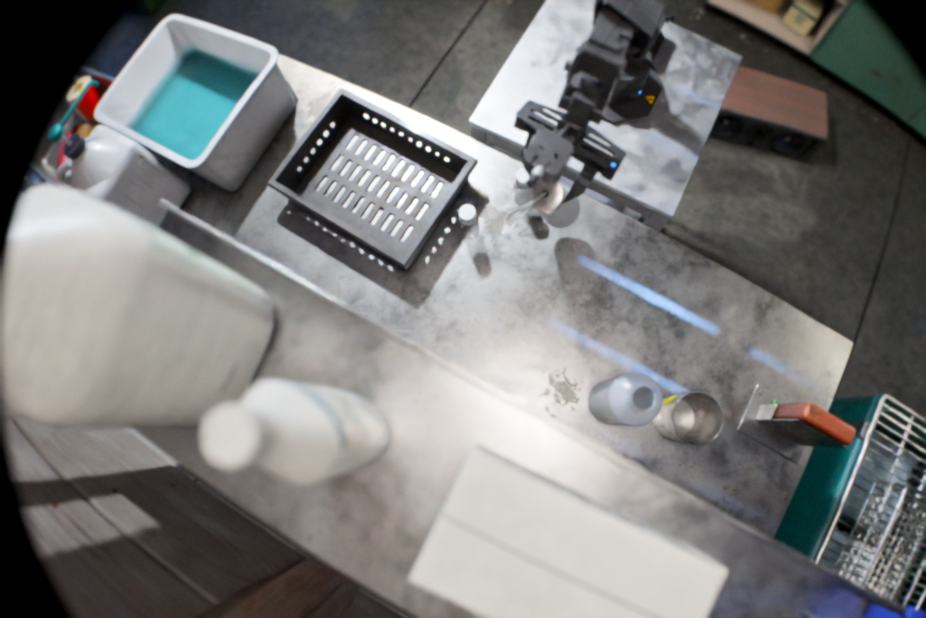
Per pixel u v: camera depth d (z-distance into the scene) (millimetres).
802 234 1821
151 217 872
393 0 2013
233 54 908
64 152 676
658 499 390
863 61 1684
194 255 306
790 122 1700
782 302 902
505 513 328
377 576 383
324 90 984
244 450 213
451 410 403
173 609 340
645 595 318
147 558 378
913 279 1789
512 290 911
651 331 896
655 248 921
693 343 892
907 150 1893
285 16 2013
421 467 396
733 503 846
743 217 1833
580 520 326
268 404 250
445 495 393
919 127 1771
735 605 376
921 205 1841
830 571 365
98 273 222
